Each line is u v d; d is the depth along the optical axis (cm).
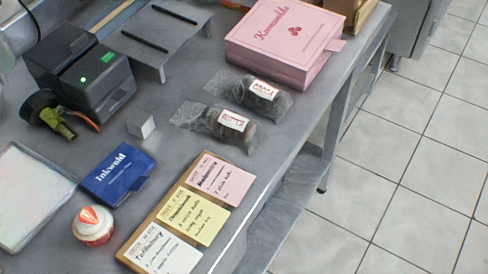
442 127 212.5
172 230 80.9
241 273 146.7
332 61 109.4
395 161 201.3
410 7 200.4
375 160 201.7
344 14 114.4
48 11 112.6
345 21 115.5
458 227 182.3
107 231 79.1
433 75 232.6
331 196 191.0
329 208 187.6
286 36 104.4
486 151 204.3
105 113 96.6
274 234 154.7
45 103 93.9
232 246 83.9
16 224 83.7
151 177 90.1
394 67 232.5
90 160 92.6
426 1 194.6
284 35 104.6
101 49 96.3
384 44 199.5
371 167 199.5
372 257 175.0
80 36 93.8
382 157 202.6
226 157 92.9
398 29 211.0
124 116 99.5
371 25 117.2
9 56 80.2
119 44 104.7
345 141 207.9
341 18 108.1
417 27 205.2
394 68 232.9
